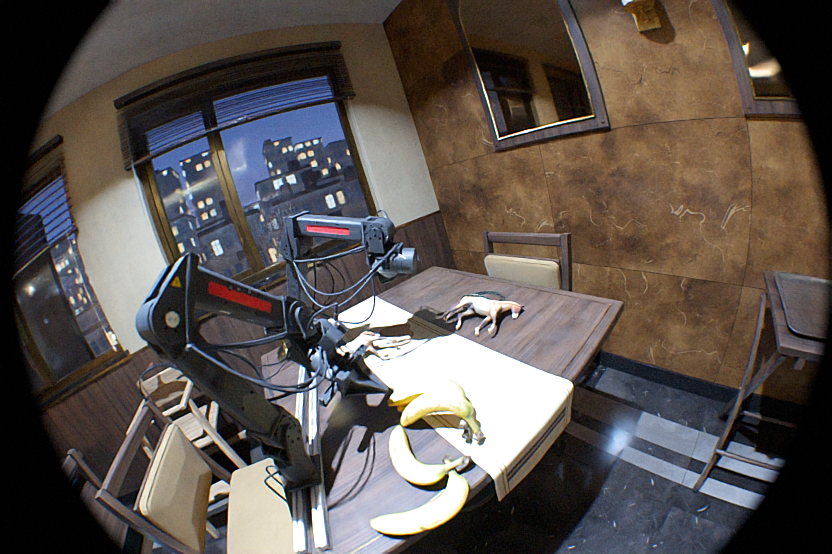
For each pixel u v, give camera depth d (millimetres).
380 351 776
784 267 399
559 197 1161
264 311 396
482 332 722
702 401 759
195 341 267
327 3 1075
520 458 382
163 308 223
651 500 545
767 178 389
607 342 1217
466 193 1663
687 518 397
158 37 637
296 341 479
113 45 455
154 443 947
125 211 858
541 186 1216
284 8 972
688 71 477
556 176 1126
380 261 625
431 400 441
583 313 644
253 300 379
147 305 222
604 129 847
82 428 629
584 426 992
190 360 253
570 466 845
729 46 300
